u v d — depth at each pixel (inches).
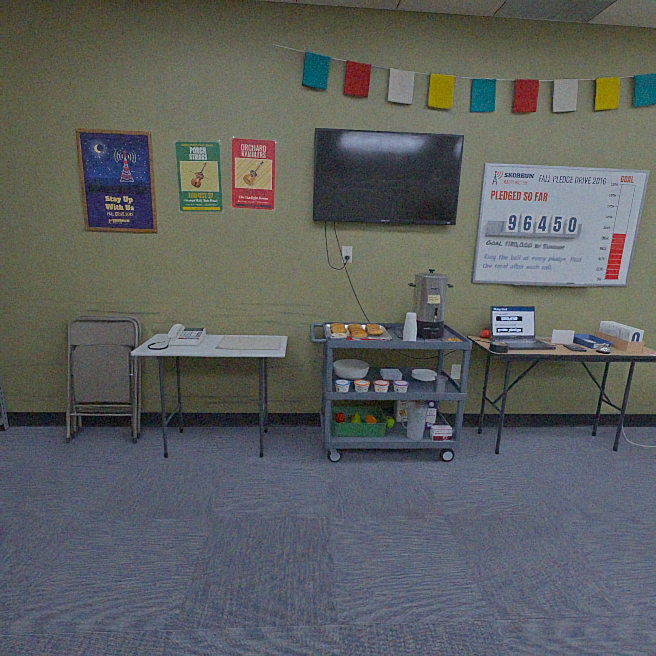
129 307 113.50
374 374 116.49
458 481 99.27
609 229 116.07
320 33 101.24
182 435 116.76
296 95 104.04
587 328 123.04
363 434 107.58
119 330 111.61
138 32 98.87
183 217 109.03
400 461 107.13
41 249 108.70
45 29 97.59
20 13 96.57
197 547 76.26
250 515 85.20
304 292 115.48
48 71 99.58
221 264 112.37
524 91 105.77
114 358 109.98
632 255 118.01
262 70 102.31
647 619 64.72
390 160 106.10
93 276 111.06
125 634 59.67
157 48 99.87
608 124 110.18
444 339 105.11
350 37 101.83
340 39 101.80
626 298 121.64
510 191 112.05
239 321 116.23
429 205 109.25
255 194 108.78
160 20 98.59
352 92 103.23
